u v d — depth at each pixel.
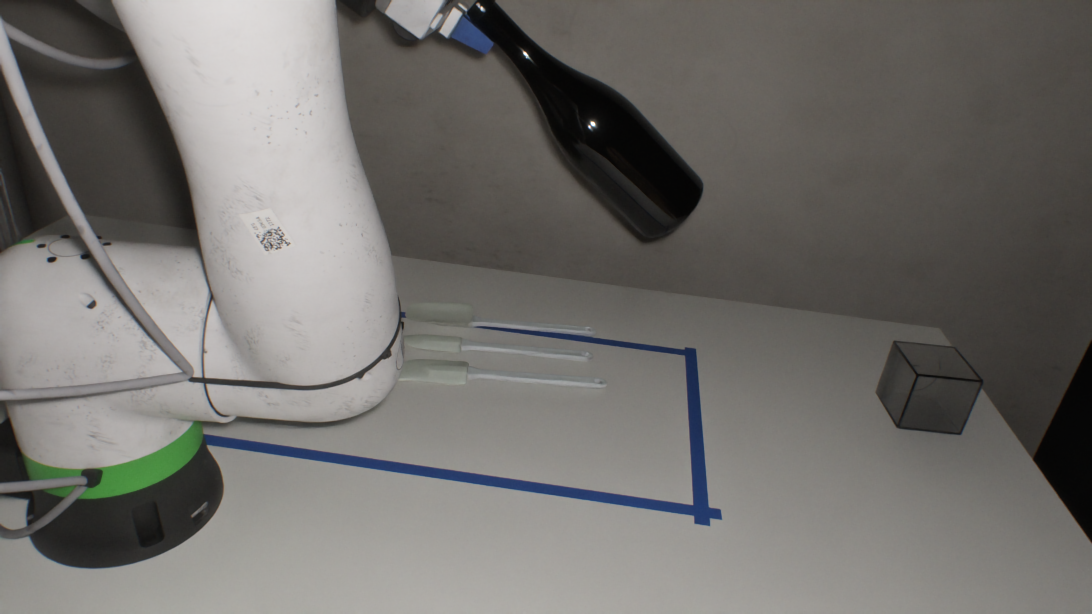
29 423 0.569
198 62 0.344
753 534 0.725
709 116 1.200
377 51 1.222
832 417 0.912
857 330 1.120
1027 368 1.324
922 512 0.775
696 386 0.946
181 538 0.651
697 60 1.164
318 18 0.361
